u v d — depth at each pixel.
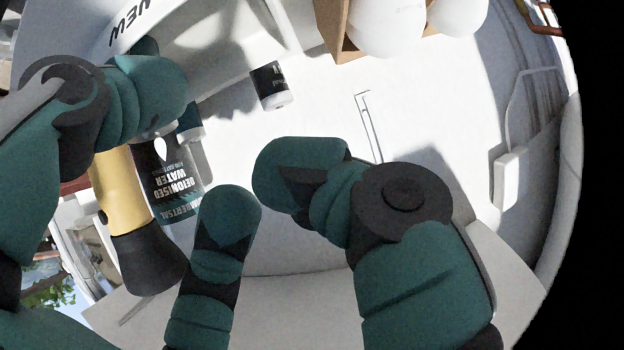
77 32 0.061
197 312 0.051
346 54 0.153
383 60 0.185
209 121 0.277
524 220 0.091
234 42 0.143
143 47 0.088
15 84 0.052
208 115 0.276
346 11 0.069
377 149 0.200
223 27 0.118
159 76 0.050
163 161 0.199
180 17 0.092
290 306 0.194
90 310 0.209
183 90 0.061
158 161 0.197
